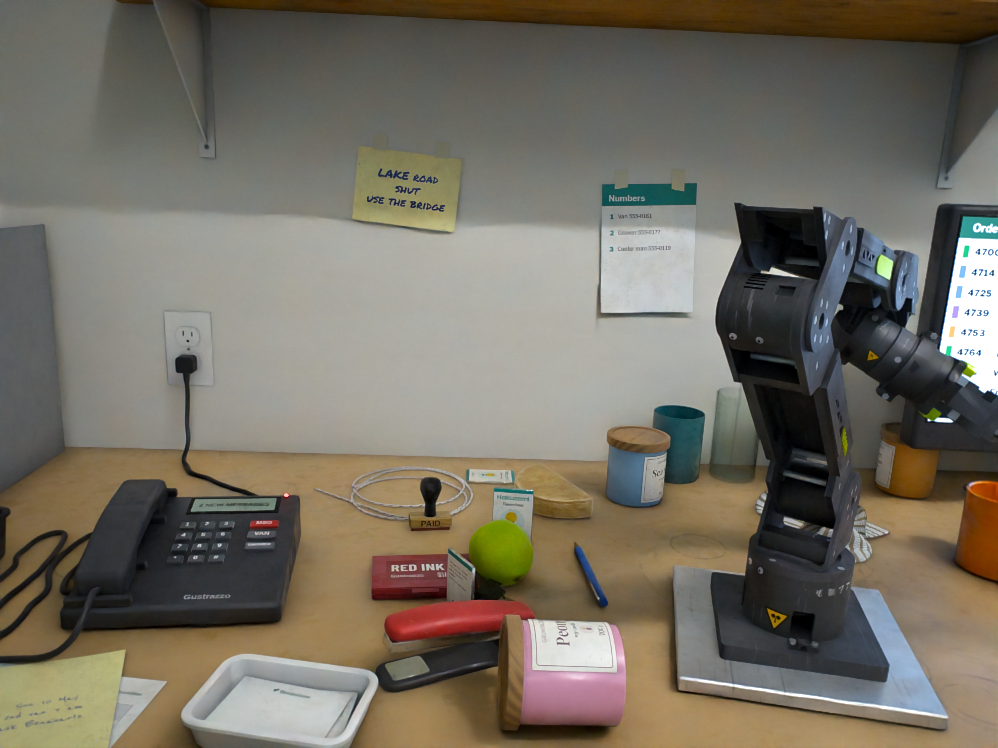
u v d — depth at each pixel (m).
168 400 1.227
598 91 1.141
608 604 0.833
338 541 0.951
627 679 0.707
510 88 1.136
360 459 1.229
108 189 1.151
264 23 1.106
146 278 1.183
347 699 0.639
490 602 0.728
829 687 0.683
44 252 1.137
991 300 1.022
